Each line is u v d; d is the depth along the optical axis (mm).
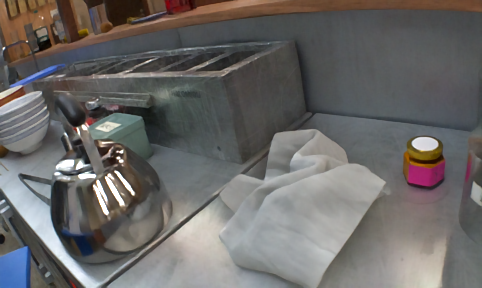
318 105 762
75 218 427
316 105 766
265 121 657
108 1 3972
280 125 698
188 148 705
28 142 909
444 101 567
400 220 404
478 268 296
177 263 427
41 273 939
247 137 624
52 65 1655
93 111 786
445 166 475
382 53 609
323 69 711
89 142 419
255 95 624
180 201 558
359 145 595
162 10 4366
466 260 312
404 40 568
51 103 1165
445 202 407
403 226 393
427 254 341
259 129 646
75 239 432
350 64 665
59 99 428
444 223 374
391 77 620
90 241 430
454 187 427
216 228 478
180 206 545
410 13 536
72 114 406
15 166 880
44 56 1634
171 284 394
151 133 773
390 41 587
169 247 459
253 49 743
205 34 875
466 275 295
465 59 504
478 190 309
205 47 842
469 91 524
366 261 361
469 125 550
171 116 692
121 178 455
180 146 721
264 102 647
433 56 544
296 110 737
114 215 436
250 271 392
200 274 402
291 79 708
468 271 298
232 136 603
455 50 510
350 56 657
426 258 337
